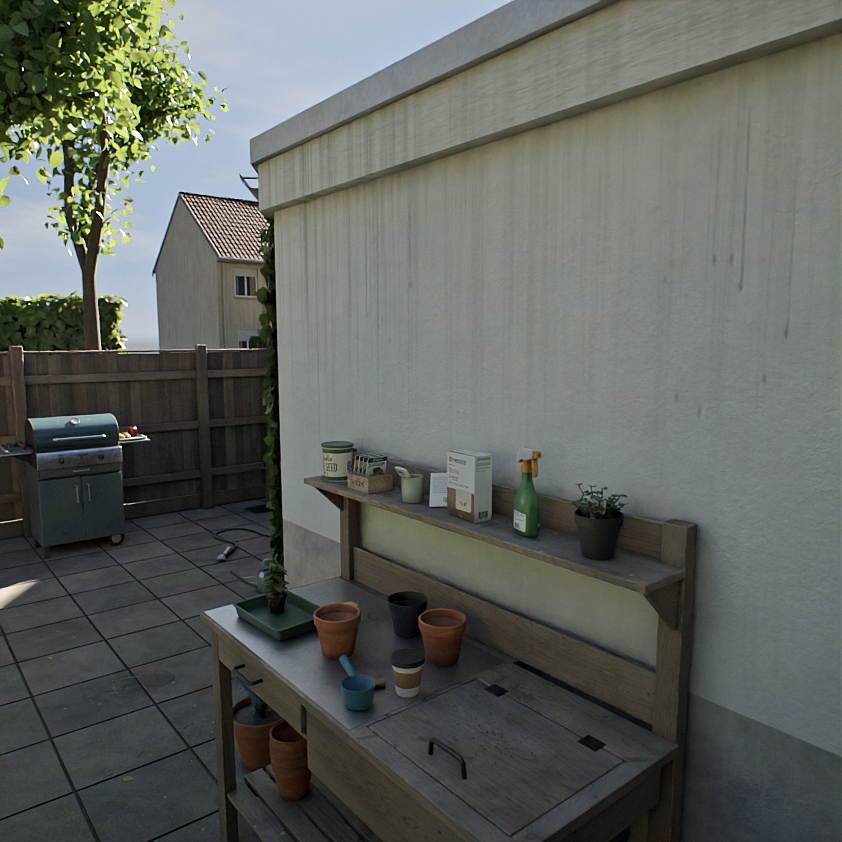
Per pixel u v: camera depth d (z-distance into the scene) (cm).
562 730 156.8
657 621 159.7
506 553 197.2
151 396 672.0
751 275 136.2
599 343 166.0
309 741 178.8
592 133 162.5
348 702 164.8
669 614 146.3
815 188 125.7
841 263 123.4
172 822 247.8
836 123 122.0
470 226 197.5
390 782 149.9
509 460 193.1
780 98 129.0
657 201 150.8
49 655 379.9
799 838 137.8
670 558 148.8
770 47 126.6
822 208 125.0
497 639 197.0
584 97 156.4
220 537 609.7
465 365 204.1
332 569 276.0
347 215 246.4
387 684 177.9
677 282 148.7
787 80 127.8
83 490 559.1
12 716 317.8
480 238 194.8
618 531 152.4
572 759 145.9
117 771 277.2
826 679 131.3
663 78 141.9
